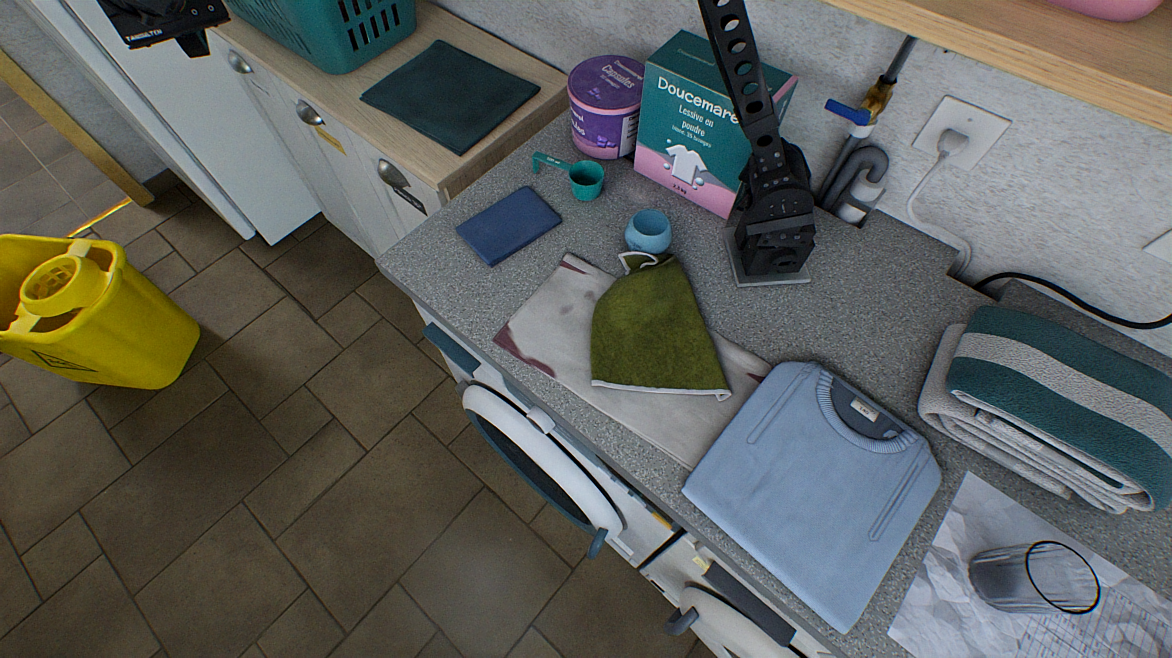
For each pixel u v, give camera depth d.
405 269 0.845
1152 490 0.560
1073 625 0.576
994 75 0.649
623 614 1.374
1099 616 0.579
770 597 0.612
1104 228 0.680
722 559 0.643
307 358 1.780
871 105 0.720
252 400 1.709
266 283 1.943
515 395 0.895
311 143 1.409
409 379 1.730
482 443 1.614
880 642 0.573
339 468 1.588
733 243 0.841
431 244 0.869
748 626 0.824
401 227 1.373
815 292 0.801
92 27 1.260
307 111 1.197
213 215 2.119
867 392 0.718
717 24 0.504
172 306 1.697
